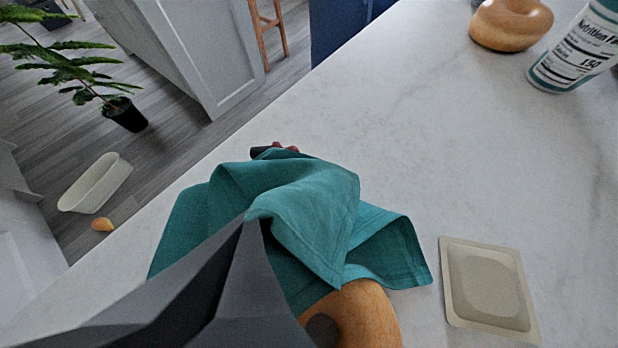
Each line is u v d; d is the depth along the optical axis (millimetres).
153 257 151
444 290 139
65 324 139
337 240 117
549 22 235
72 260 1012
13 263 772
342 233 122
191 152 1308
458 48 276
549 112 217
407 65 261
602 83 237
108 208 1141
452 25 303
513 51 260
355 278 109
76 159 1309
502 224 163
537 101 225
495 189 177
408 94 236
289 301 104
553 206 169
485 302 133
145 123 1408
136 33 1126
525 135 204
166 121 1443
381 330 101
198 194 172
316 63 1159
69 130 1431
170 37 941
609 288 140
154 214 175
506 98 229
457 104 226
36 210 1125
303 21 2036
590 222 161
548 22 235
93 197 1084
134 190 1190
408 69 257
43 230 1054
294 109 229
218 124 1415
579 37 189
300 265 118
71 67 946
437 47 278
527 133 205
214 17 1047
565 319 132
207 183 177
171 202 180
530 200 172
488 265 143
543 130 206
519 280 139
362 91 240
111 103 1301
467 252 148
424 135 207
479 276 140
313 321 136
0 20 781
